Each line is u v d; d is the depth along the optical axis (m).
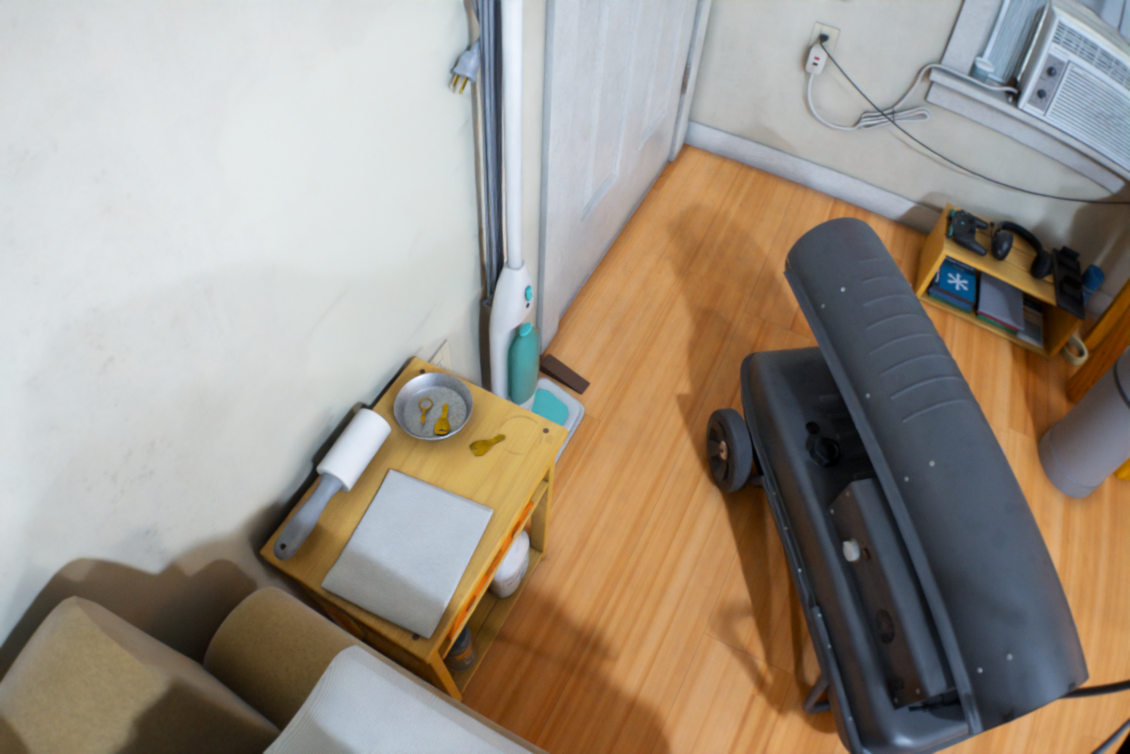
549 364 1.523
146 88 0.415
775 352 1.305
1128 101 1.177
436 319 1.014
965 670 0.757
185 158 0.476
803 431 1.142
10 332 0.387
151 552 0.611
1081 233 1.576
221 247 0.553
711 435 1.373
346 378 0.841
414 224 0.840
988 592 0.757
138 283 0.483
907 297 1.047
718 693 1.108
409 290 0.900
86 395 0.473
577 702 1.102
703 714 1.086
